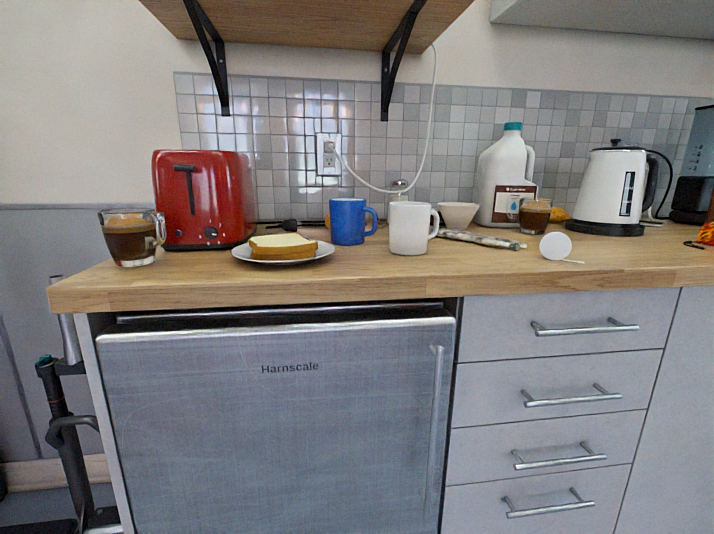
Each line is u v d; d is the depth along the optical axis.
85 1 0.874
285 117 1.010
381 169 1.090
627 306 0.664
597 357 0.687
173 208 0.643
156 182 0.635
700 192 1.062
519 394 0.684
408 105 1.051
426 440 0.624
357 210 0.719
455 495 0.731
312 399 0.566
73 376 1.126
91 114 0.941
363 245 0.746
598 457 0.703
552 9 0.931
